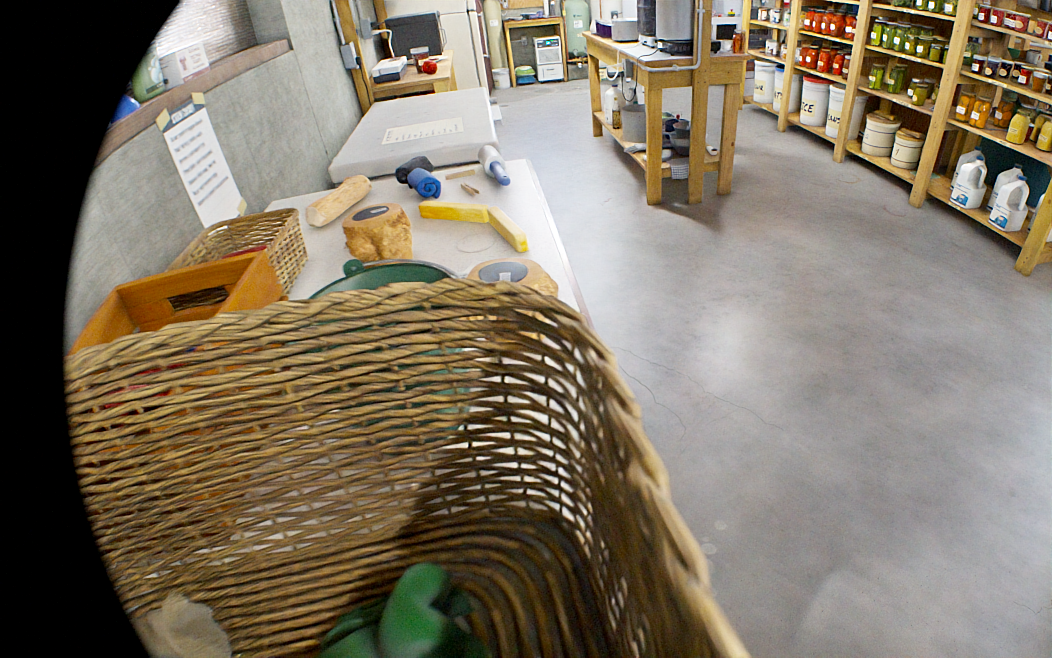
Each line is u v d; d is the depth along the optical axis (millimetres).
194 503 357
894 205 3109
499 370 348
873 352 1980
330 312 304
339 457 522
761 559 1324
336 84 1892
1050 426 1625
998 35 2476
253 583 397
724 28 6954
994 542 1308
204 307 630
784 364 1941
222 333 292
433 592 320
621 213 3098
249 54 1145
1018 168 2545
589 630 372
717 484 1519
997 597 1184
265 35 1395
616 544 302
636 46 3068
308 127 1521
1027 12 2392
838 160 3730
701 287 2398
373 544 431
